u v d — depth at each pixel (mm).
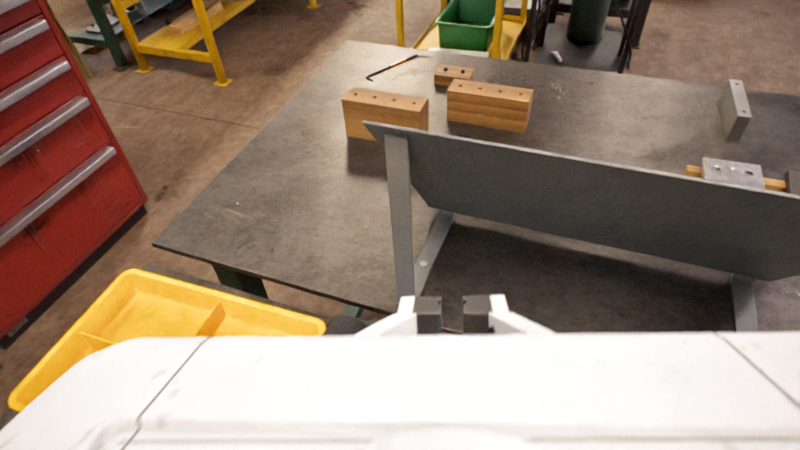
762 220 427
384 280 683
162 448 101
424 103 848
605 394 104
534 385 109
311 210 790
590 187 465
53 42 1519
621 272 671
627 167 396
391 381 114
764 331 598
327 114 982
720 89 967
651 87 986
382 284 678
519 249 709
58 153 1613
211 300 664
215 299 659
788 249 486
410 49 1155
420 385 112
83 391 117
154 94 2747
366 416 102
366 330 155
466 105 907
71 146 1649
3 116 1433
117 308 683
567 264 685
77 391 118
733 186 375
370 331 154
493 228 740
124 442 103
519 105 869
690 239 546
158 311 688
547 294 652
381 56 1139
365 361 122
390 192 520
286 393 112
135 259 1879
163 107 2644
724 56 2691
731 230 476
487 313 165
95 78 2918
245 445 100
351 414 103
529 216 647
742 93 863
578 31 2575
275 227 767
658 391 104
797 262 521
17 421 109
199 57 2706
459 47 2543
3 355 1613
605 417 98
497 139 894
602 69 2419
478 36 2464
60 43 1539
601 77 1022
